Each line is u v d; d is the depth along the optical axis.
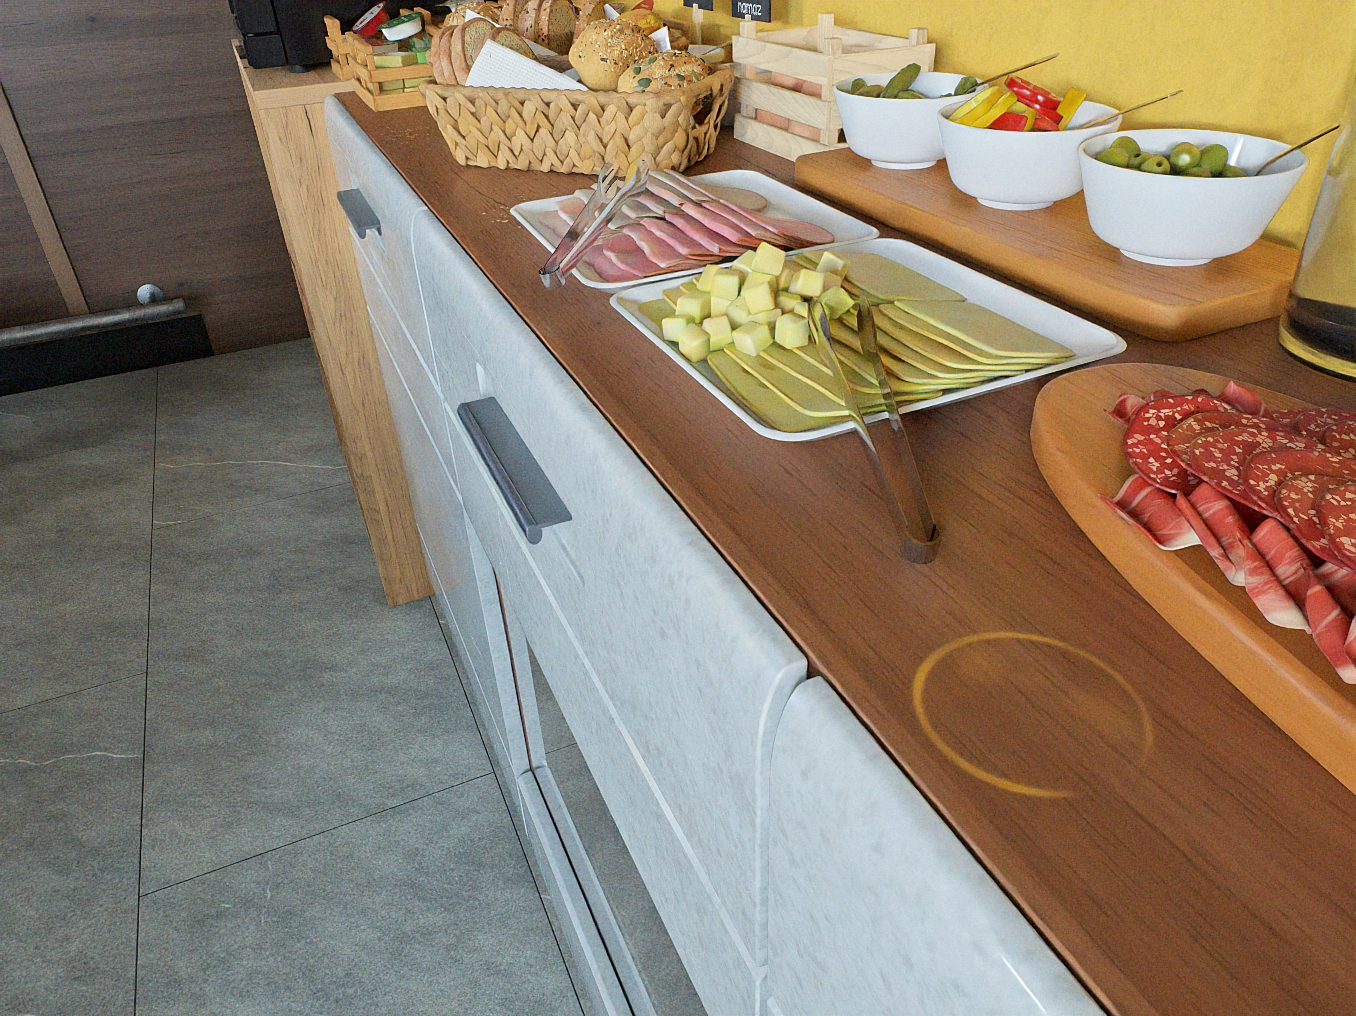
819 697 0.296
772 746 0.324
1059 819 0.253
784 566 0.351
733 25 1.200
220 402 2.361
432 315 0.777
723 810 0.376
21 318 2.378
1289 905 0.230
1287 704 0.268
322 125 1.257
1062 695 0.291
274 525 1.887
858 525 0.371
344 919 1.153
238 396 2.386
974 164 0.610
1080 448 0.369
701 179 0.759
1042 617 0.321
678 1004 0.873
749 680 0.322
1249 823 0.250
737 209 0.641
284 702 1.469
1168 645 0.307
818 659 0.309
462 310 0.645
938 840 0.250
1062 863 0.242
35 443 2.220
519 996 1.064
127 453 2.161
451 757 1.362
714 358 0.475
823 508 0.382
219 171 2.400
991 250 0.589
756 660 0.319
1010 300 0.526
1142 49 0.680
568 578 0.541
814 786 0.290
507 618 0.994
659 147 0.794
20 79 2.154
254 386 2.431
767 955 0.373
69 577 1.769
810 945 0.323
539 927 1.133
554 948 1.110
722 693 0.342
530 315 0.567
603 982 0.902
